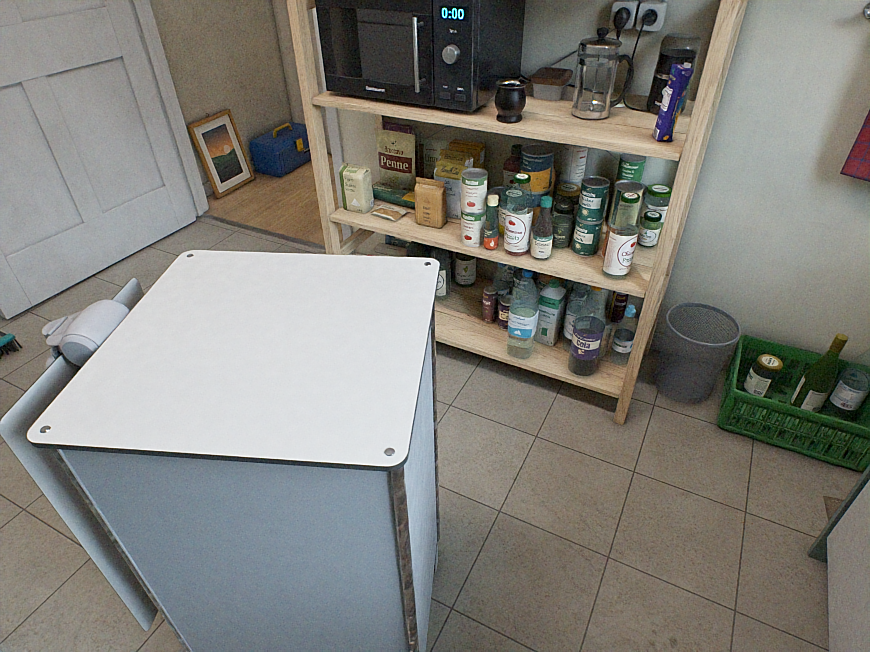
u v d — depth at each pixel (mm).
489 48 1479
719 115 1580
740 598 1370
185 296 882
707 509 1563
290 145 3364
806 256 1680
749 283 1804
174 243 2785
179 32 2781
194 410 690
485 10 1398
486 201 1716
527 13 1663
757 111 1533
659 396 1905
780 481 1630
